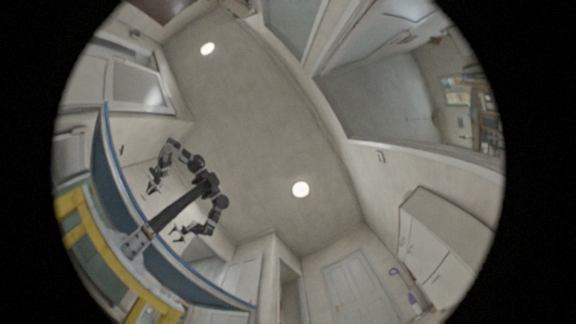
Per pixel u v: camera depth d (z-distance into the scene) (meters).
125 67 0.491
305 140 2.219
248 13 0.904
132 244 0.171
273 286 1.343
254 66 1.894
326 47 0.732
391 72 1.773
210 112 2.091
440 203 0.357
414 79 1.714
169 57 1.672
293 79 1.923
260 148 2.255
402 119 2.048
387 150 0.887
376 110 2.043
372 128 2.138
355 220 2.636
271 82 1.977
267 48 1.766
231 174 2.367
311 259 2.590
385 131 2.140
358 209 2.552
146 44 0.855
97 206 0.344
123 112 0.589
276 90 2.014
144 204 1.252
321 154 2.275
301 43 1.753
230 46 1.753
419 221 0.430
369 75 1.860
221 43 1.718
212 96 2.018
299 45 1.768
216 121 2.134
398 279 0.936
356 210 2.567
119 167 0.302
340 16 0.368
